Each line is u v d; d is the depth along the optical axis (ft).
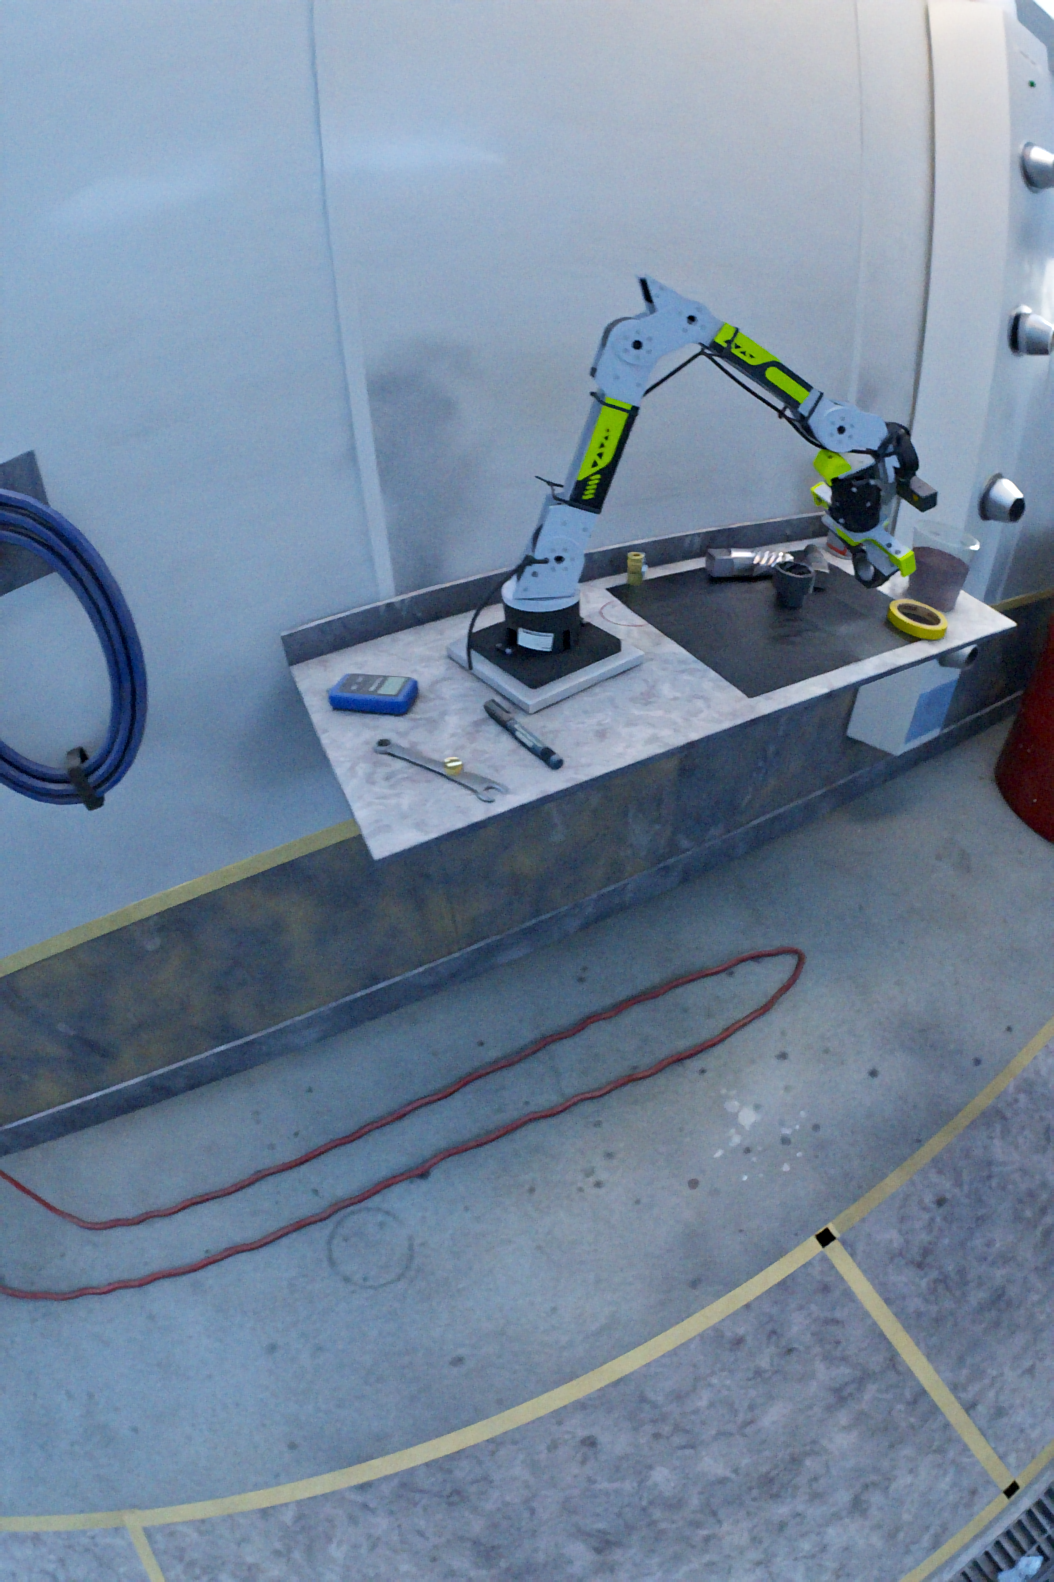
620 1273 3.622
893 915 5.436
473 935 4.955
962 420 3.434
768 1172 4.014
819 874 5.814
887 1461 2.467
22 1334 2.983
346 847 3.884
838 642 2.934
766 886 5.753
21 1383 2.706
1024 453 4.459
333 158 1.615
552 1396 3.069
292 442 2.386
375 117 1.547
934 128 2.105
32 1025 3.474
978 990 4.816
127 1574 1.842
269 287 1.906
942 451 3.670
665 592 3.295
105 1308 3.268
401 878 4.251
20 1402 2.596
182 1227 3.778
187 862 3.418
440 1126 4.390
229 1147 4.237
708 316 1.786
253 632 2.846
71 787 2.483
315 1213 3.926
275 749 3.281
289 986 4.383
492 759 2.402
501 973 5.269
